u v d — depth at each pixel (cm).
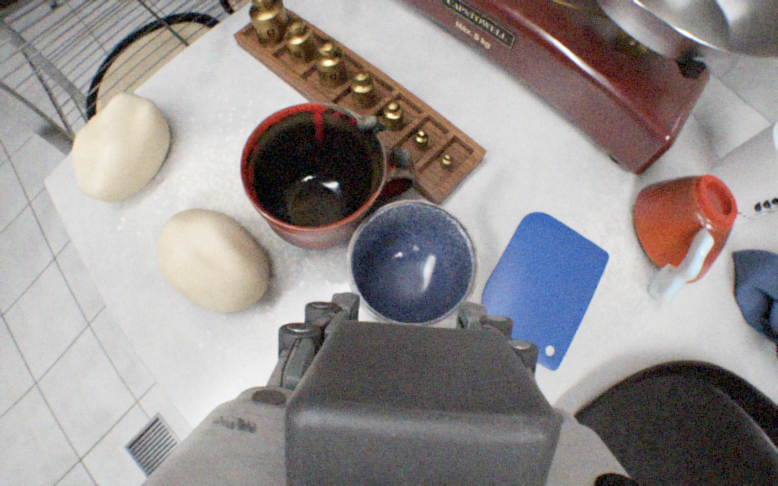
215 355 32.0
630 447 28.7
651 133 29.3
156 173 37.3
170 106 39.8
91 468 105.0
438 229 30.5
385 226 30.4
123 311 33.0
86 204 36.5
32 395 112.0
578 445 6.7
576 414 30.0
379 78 37.9
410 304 32.3
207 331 32.6
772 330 30.6
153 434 109.4
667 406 29.6
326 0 44.1
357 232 27.8
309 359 11.9
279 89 39.9
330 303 17.4
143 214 36.0
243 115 39.0
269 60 38.8
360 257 29.7
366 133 29.5
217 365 31.7
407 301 32.5
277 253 34.6
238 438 6.4
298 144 32.2
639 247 34.4
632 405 29.9
